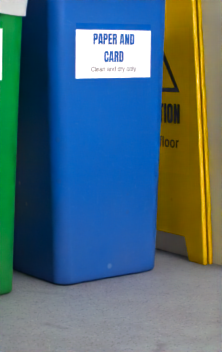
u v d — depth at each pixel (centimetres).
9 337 136.7
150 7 172.5
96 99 167.9
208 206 185.8
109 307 153.8
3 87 156.9
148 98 174.9
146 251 179.3
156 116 176.7
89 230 170.6
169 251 199.5
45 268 171.8
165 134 193.1
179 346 131.6
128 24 169.9
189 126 186.3
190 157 186.7
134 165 175.0
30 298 160.2
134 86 172.6
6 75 156.9
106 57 167.9
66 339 135.7
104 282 171.8
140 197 176.8
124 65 170.6
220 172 183.4
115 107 170.6
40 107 166.8
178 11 186.5
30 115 170.0
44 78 164.6
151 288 166.8
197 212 186.0
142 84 173.7
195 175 185.8
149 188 177.8
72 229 168.3
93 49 166.0
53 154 165.5
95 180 170.0
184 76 186.4
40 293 163.7
